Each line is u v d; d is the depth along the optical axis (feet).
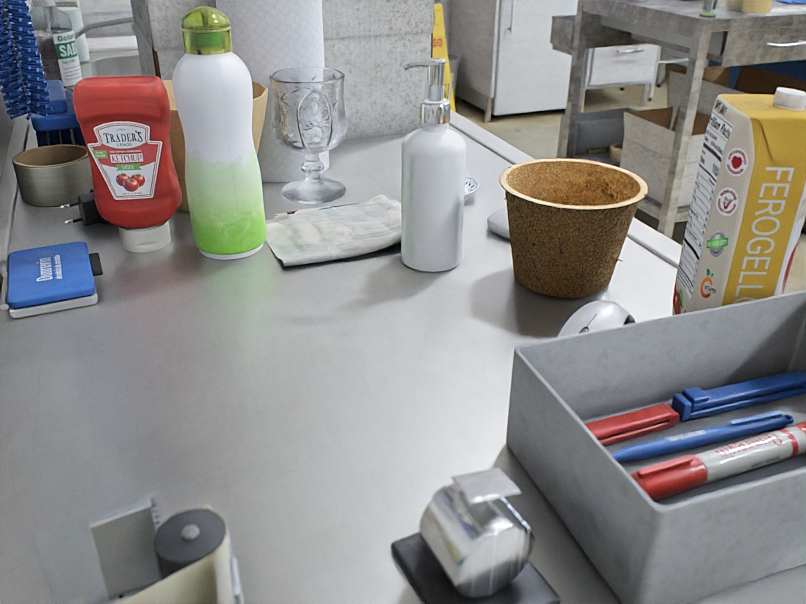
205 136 2.230
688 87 7.306
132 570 1.258
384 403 1.757
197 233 2.402
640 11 7.732
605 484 1.248
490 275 2.342
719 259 1.794
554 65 13.309
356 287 2.266
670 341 1.660
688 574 1.222
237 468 1.558
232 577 1.094
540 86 13.397
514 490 1.219
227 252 2.399
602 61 13.535
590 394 1.652
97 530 1.189
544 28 12.912
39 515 1.438
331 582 1.304
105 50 5.443
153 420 1.696
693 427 1.670
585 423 1.679
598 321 1.872
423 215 2.267
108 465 1.563
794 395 1.767
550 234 2.088
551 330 2.053
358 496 1.488
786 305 1.736
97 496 1.484
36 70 2.725
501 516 1.211
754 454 1.511
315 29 2.891
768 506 1.209
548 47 13.105
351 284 2.283
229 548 1.186
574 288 2.181
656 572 1.188
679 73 8.592
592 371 1.621
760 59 7.383
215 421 1.694
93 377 1.843
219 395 1.781
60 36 4.102
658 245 2.516
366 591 1.287
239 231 2.378
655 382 1.706
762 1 7.091
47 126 3.345
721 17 7.046
